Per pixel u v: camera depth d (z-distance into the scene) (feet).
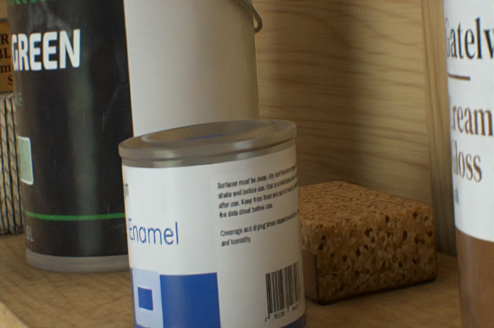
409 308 1.854
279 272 1.650
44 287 2.258
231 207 1.609
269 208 1.635
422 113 2.433
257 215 1.624
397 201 2.032
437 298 1.891
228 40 2.376
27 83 2.380
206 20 2.334
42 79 2.343
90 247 2.327
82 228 2.330
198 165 1.602
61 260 2.364
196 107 2.327
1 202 2.796
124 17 2.277
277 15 3.017
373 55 2.593
